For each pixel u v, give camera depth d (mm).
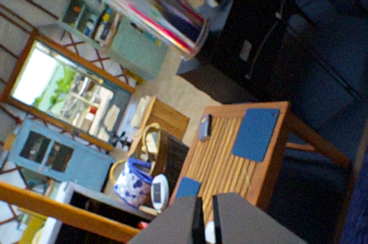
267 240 52
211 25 1354
